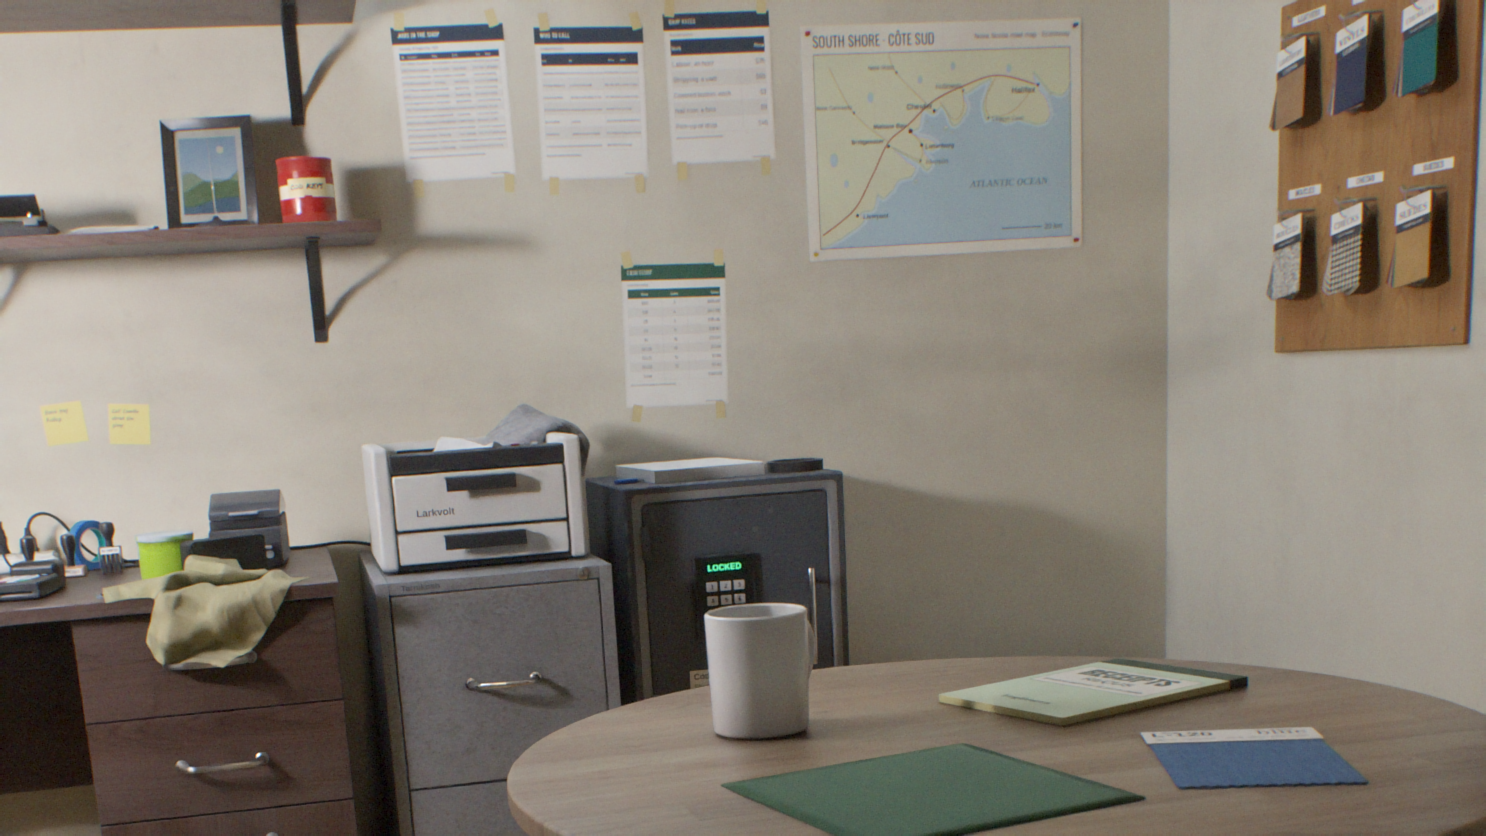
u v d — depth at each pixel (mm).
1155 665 1451
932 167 3454
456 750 2872
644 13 3280
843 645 3203
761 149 3379
